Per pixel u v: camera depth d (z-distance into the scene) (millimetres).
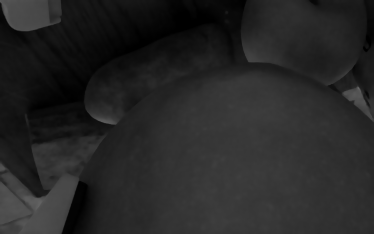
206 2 525
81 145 569
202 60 512
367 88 522
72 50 532
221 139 135
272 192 129
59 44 525
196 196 131
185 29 542
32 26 482
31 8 470
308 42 470
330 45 474
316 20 467
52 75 549
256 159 132
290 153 133
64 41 523
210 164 133
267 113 139
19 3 463
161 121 145
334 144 138
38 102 569
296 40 470
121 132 153
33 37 513
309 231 127
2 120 577
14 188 2123
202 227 129
